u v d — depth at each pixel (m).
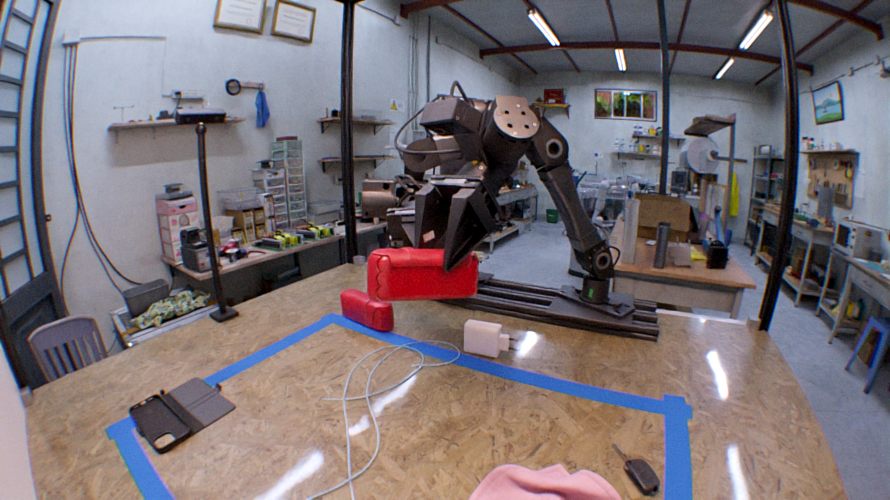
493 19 3.796
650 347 0.650
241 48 1.911
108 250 1.376
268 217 2.177
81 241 1.212
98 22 0.972
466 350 0.656
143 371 0.499
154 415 0.394
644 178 5.765
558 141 0.639
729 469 0.320
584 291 0.777
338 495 0.336
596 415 0.472
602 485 0.318
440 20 3.855
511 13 3.575
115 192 1.377
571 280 3.580
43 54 0.641
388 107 3.396
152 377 0.489
